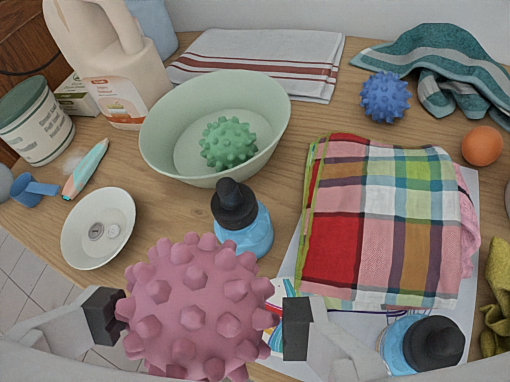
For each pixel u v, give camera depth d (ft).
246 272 0.327
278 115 1.070
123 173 1.159
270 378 0.650
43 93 1.163
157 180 1.101
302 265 0.755
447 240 0.667
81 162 1.186
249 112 1.216
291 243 0.860
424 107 1.102
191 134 1.197
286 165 1.039
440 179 0.732
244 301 0.290
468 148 0.840
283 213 0.928
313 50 1.432
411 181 0.759
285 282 0.741
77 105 1.409
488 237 0.745
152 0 1.405
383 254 0.702
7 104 1.138
